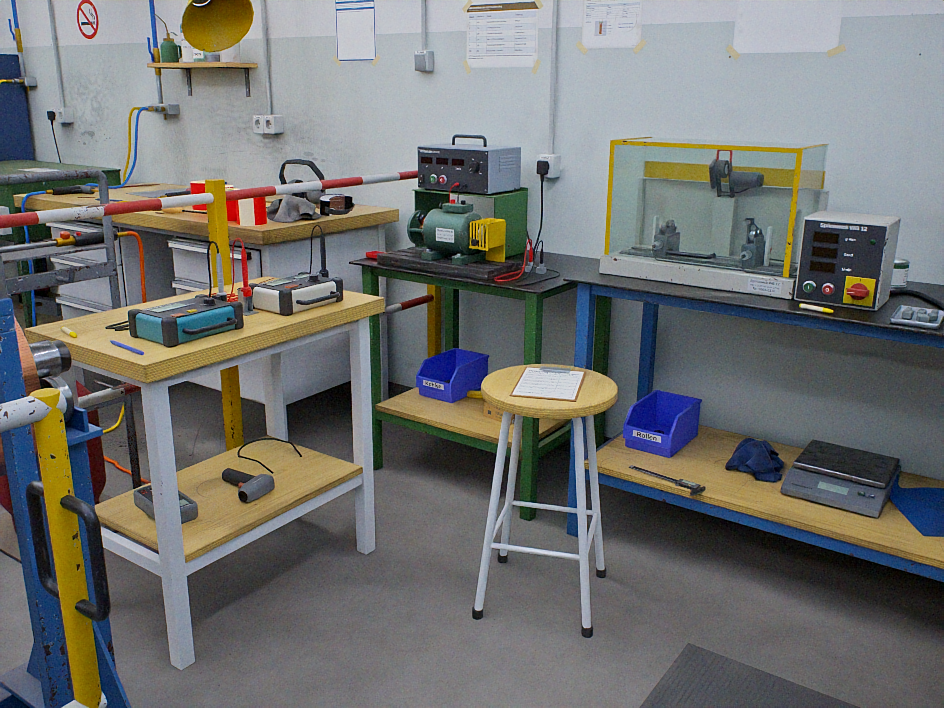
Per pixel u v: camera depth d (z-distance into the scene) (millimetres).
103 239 2455
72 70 4466
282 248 2961
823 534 2163
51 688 1308
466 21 3043
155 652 2057
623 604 2268
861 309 2071
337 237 3174
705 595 2312
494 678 1978
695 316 2805
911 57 2286
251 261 2935
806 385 2649
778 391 2704
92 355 1839
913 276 2405
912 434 2504
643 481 2429
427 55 3130
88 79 4405
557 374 2192
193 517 2103
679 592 2324
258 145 3798
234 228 2893
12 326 1163
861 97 2376
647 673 2000
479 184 2824
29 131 4772
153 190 3878
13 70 4647
